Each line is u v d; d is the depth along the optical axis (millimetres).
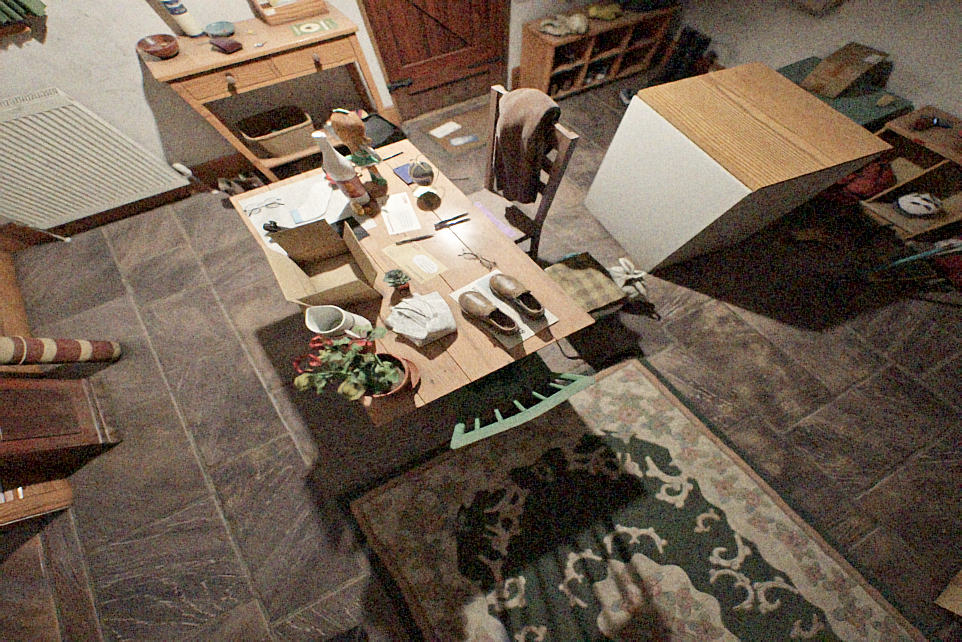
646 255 1699
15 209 1619
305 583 1241
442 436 1451
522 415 674
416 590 1219
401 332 847
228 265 1826
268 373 1573
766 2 1893
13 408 1215
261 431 1464
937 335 1628
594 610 1192
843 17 1706
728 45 2161
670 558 1254
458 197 1070
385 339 870
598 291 1305
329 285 934
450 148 2185
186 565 1266
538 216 1285
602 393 1511
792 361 1580
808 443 1428
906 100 1687
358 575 1251
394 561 1256
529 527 1298
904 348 1603
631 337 1635
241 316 1697
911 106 1720
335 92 1885
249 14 1428
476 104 2381
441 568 1246
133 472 1400
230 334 1656
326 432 1462
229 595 1227
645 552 1262
